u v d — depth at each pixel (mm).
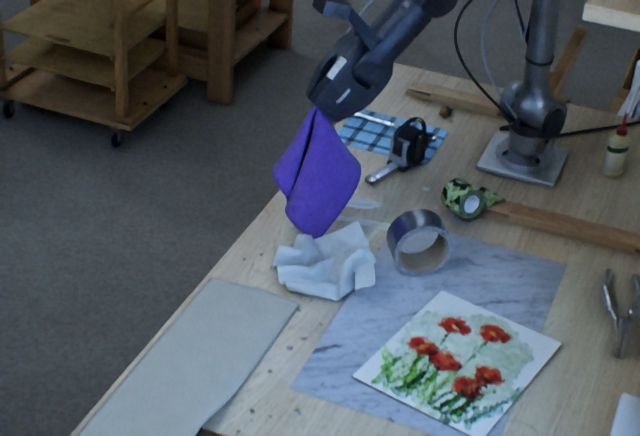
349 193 1804
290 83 4289
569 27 4937
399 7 1696
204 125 3969
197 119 4001
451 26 4851
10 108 3888
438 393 1550
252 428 1475
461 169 2070
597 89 4444
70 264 3236
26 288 3129
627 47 4804
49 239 3330
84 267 3229
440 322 1682
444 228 1751
